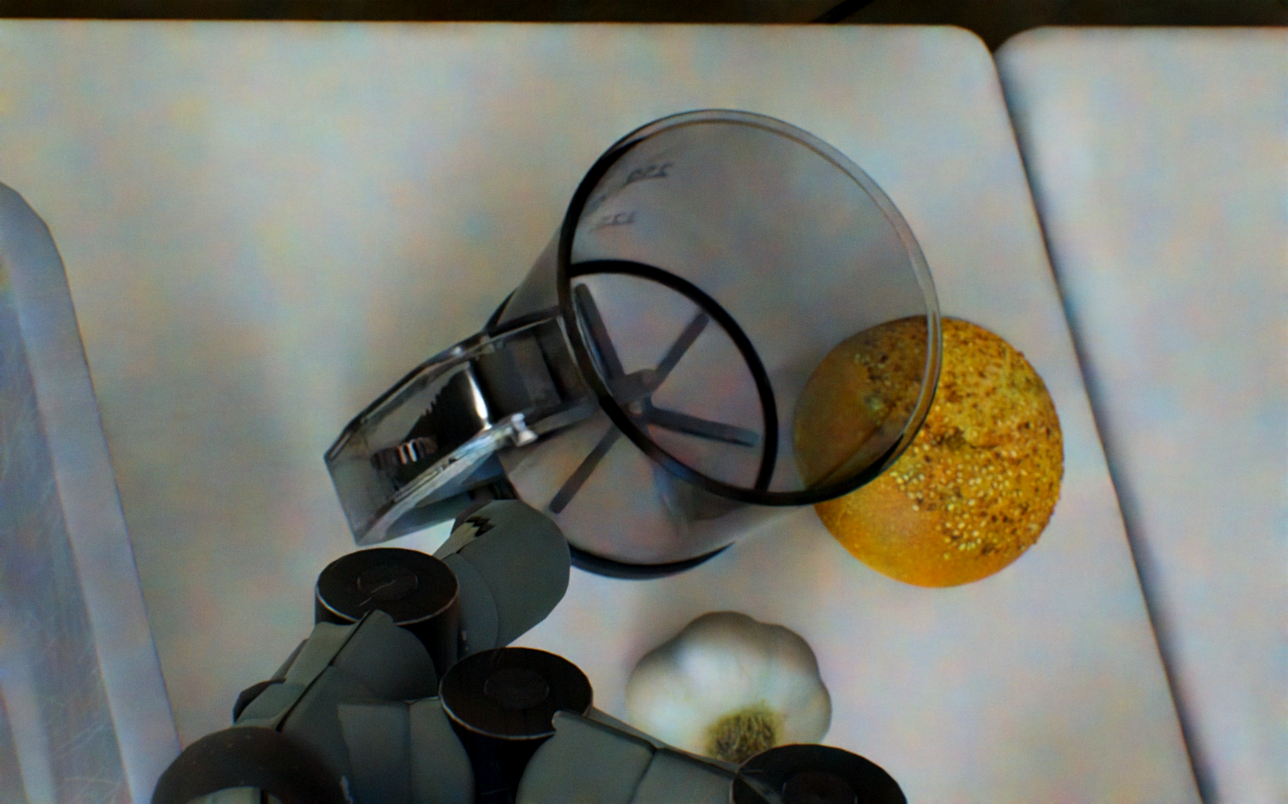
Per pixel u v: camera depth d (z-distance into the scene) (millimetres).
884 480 468
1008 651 498
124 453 426
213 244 451
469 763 188
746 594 474
